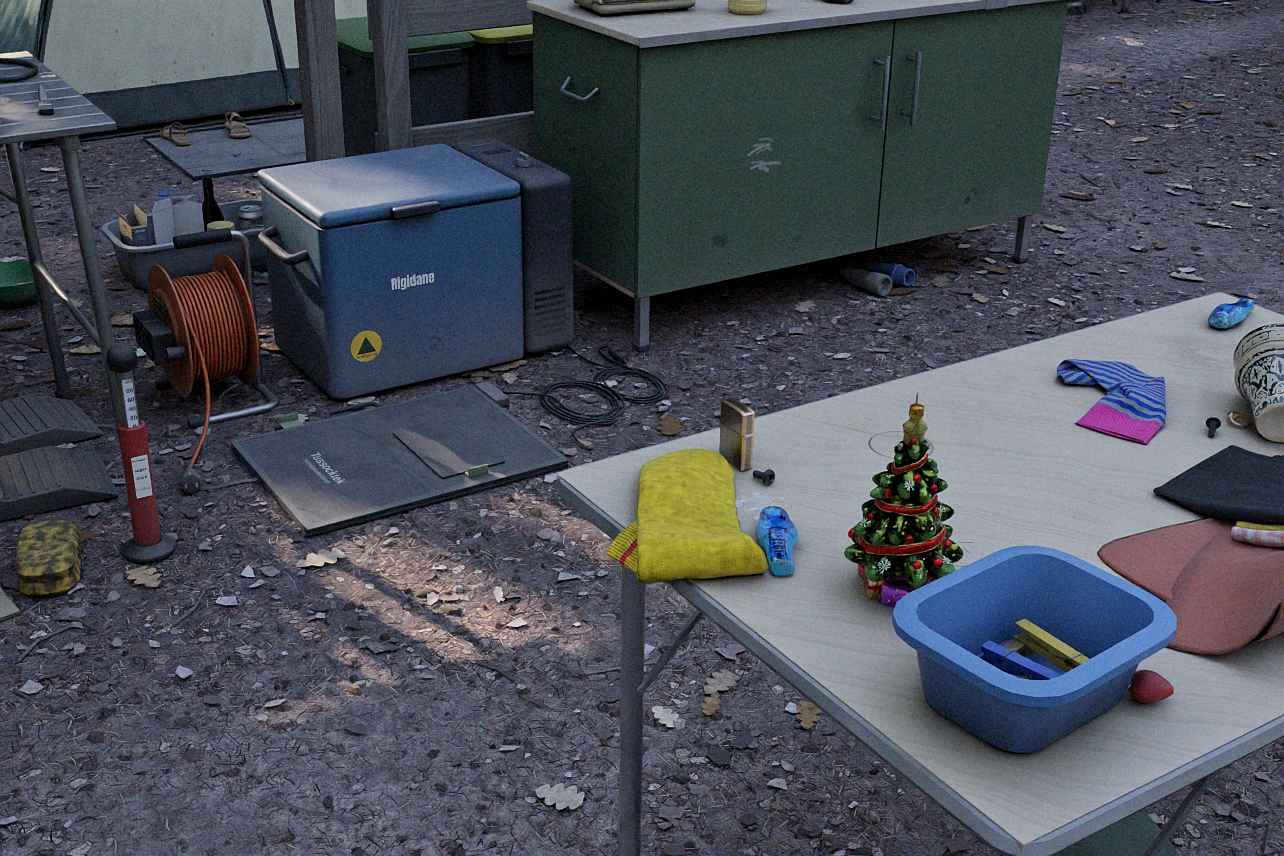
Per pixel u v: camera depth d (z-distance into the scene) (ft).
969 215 12.378
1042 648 3.445
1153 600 3.341
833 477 4.349
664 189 10.613
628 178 10.572
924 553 3.645
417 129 11.496
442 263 10.170
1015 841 2.973
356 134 12.012
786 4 11.187
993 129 12.159
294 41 17.228
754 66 10.638
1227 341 5.336
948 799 3.096
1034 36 12.021
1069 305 12.047
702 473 4.230
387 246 9.898
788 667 3.504
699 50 10.336
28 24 16.603
